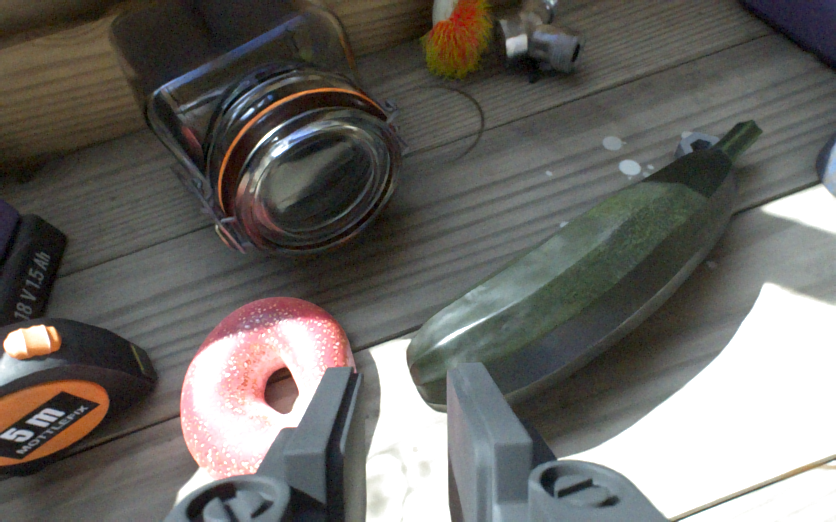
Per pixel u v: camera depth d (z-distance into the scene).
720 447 0.204
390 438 0.225
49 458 0.236
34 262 0.289
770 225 0.255
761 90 0.304
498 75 0.345
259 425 0.214
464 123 0.325
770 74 0.310
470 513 0.067
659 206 0.209
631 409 0.217
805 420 0.205
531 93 0.331
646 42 0.342
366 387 0.239
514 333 0.187
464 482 0.073
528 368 0.189
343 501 0.060
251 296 0.277
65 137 0.358
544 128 0.313
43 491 0.234
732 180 0.230
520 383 0.190
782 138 0.283
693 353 0.226
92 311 0.287
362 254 0.281
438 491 0.210
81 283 0.299
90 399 0.223
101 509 0.226
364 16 0.356
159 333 0.272
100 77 0.332
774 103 0.297
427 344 0.198
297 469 0.058
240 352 0.230
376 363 0.245
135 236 0.313
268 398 0.243
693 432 0.208
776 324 0.227
